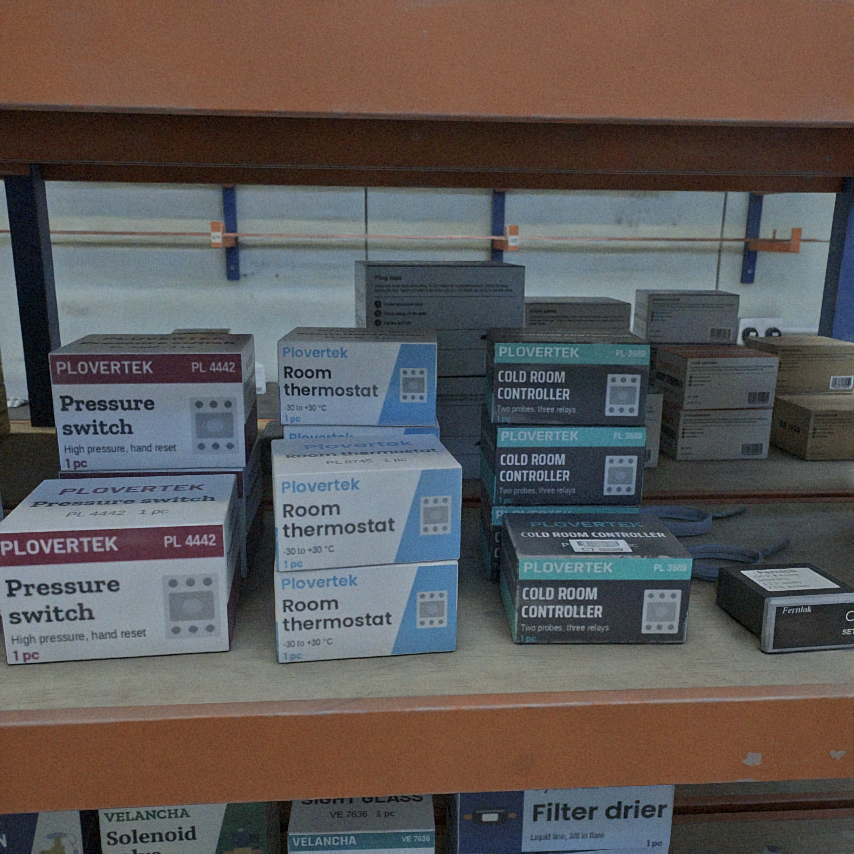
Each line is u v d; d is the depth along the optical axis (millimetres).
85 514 499
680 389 928
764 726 471
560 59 376
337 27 365
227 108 370
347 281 2726
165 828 663
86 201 2604
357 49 368
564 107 381
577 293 2797
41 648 491
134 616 495
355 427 578
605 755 467
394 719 451
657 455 907
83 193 2598
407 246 2715
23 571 478
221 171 1027
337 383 570
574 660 505
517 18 370
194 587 495
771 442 1020
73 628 491
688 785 944
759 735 472
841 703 471
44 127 670
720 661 506
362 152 693
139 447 585
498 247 2617
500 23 370
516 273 818
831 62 385
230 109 370
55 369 565
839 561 662
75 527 478
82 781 446
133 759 445
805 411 946
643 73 380
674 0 373
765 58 383
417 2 365
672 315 1010
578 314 986
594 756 467
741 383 927
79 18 357
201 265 2678
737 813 900
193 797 453
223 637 506
